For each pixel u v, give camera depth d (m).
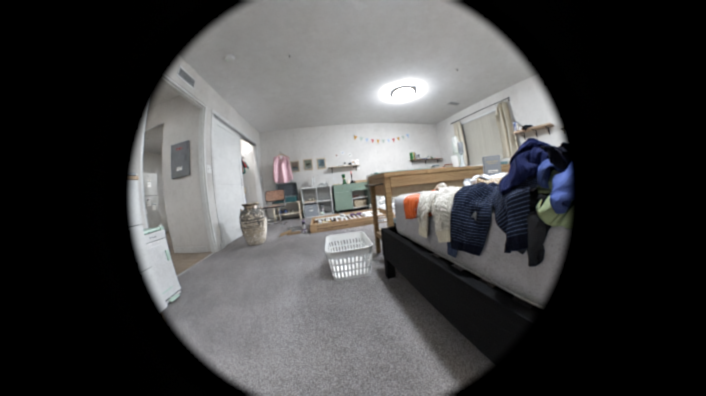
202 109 1.819
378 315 0.782
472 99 3.278
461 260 0.526
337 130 4.674
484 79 2.371
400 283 1.051
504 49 1.439
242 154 4.063
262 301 0.950
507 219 0.325
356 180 4.427
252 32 1.235
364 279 1.167
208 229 1.933
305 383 0.412
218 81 1.849
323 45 1.697
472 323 0.371
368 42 1.712
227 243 2.283
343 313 0.828
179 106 1.757
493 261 0.390
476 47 1.586
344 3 1.098
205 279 1.188
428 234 0.727
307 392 0.373
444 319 0.658
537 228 0.242
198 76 1.539
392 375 0.429
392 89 2.964
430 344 0.536
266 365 0.478
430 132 5.194
